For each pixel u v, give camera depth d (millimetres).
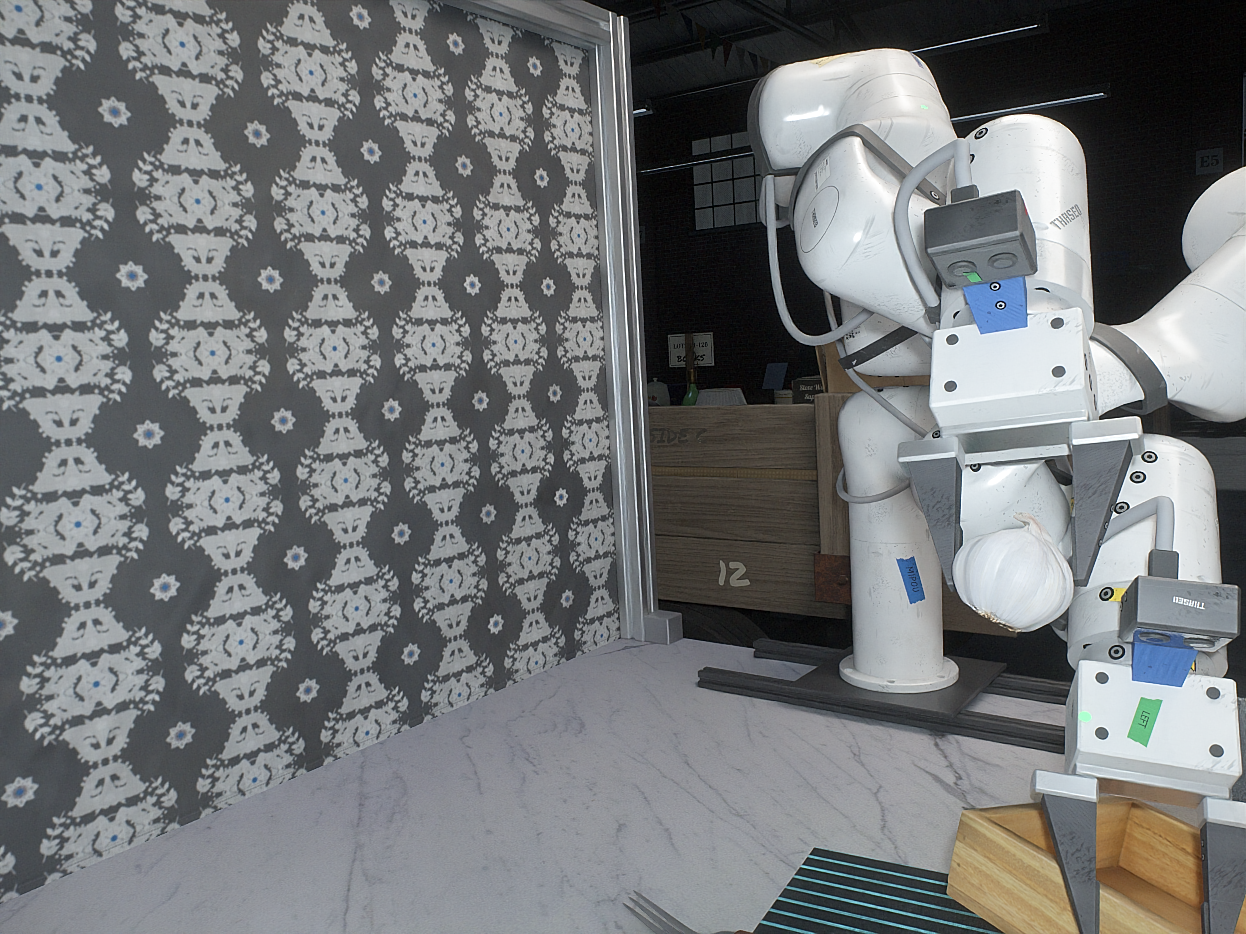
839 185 616
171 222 874
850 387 2149
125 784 853
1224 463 8172
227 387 920
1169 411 2961
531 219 1239
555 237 1275
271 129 949
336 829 872
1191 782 490
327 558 1011
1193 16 12877
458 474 1152
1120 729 494
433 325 1116
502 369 1205
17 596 782
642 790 917
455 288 1141
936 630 1073
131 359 849
